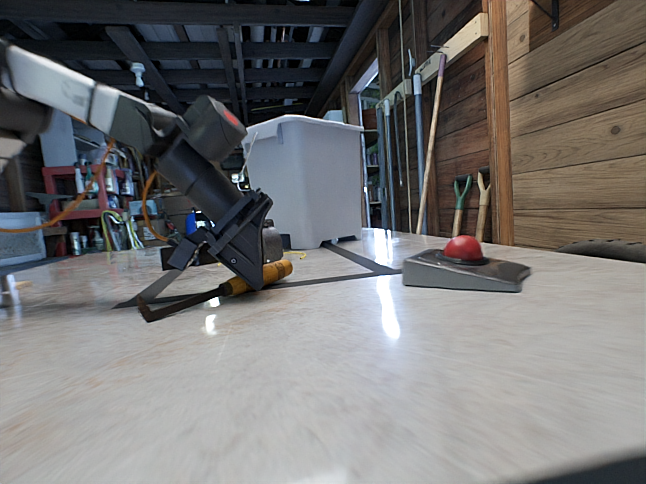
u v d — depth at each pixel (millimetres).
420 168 2068
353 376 236
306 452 166
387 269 597
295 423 189
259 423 191
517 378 215
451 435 169
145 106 465
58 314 473
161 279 683
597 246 773
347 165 1074
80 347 336
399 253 768
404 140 2665
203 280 636
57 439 193
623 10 982
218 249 462
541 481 143
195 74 3736
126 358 299
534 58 1286
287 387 228
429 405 195
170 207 4579
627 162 1006
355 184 1107
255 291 514
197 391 232
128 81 3621
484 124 1739
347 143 1070
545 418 176
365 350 276
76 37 3539
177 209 4596
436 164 2235
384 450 162
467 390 207
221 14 2615
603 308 324
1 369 300
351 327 330
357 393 214
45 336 380
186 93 4295
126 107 472
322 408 201
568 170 1195
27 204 3120
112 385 251
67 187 3754
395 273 558
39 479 164
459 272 428
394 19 2600
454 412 187
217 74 3777
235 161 6734
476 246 458
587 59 1092
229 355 288
